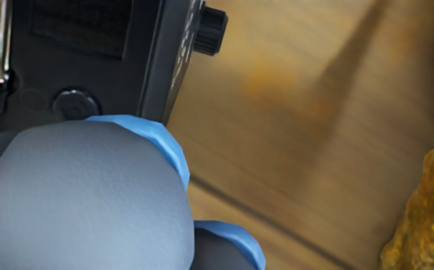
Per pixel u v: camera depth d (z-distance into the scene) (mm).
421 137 199
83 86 134
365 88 193
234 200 218
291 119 201
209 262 73
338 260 226
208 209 221
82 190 52
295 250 226
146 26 124
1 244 51
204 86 199
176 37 128
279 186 214
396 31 184
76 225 51
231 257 75
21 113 140
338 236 221
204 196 219
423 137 199
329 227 219
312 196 214
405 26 183
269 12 185
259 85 197
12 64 133
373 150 203
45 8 126
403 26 183
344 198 213
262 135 205
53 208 51
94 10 125
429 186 173
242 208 220
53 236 50
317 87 195
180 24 127
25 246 50
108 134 57
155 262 53
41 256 50
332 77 193
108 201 52
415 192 183
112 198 52
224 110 202
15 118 141
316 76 193
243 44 191
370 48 187
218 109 202
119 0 123
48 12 126
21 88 136
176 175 59
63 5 125
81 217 51
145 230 52
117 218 52
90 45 129
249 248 80
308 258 227
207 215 223
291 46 190
